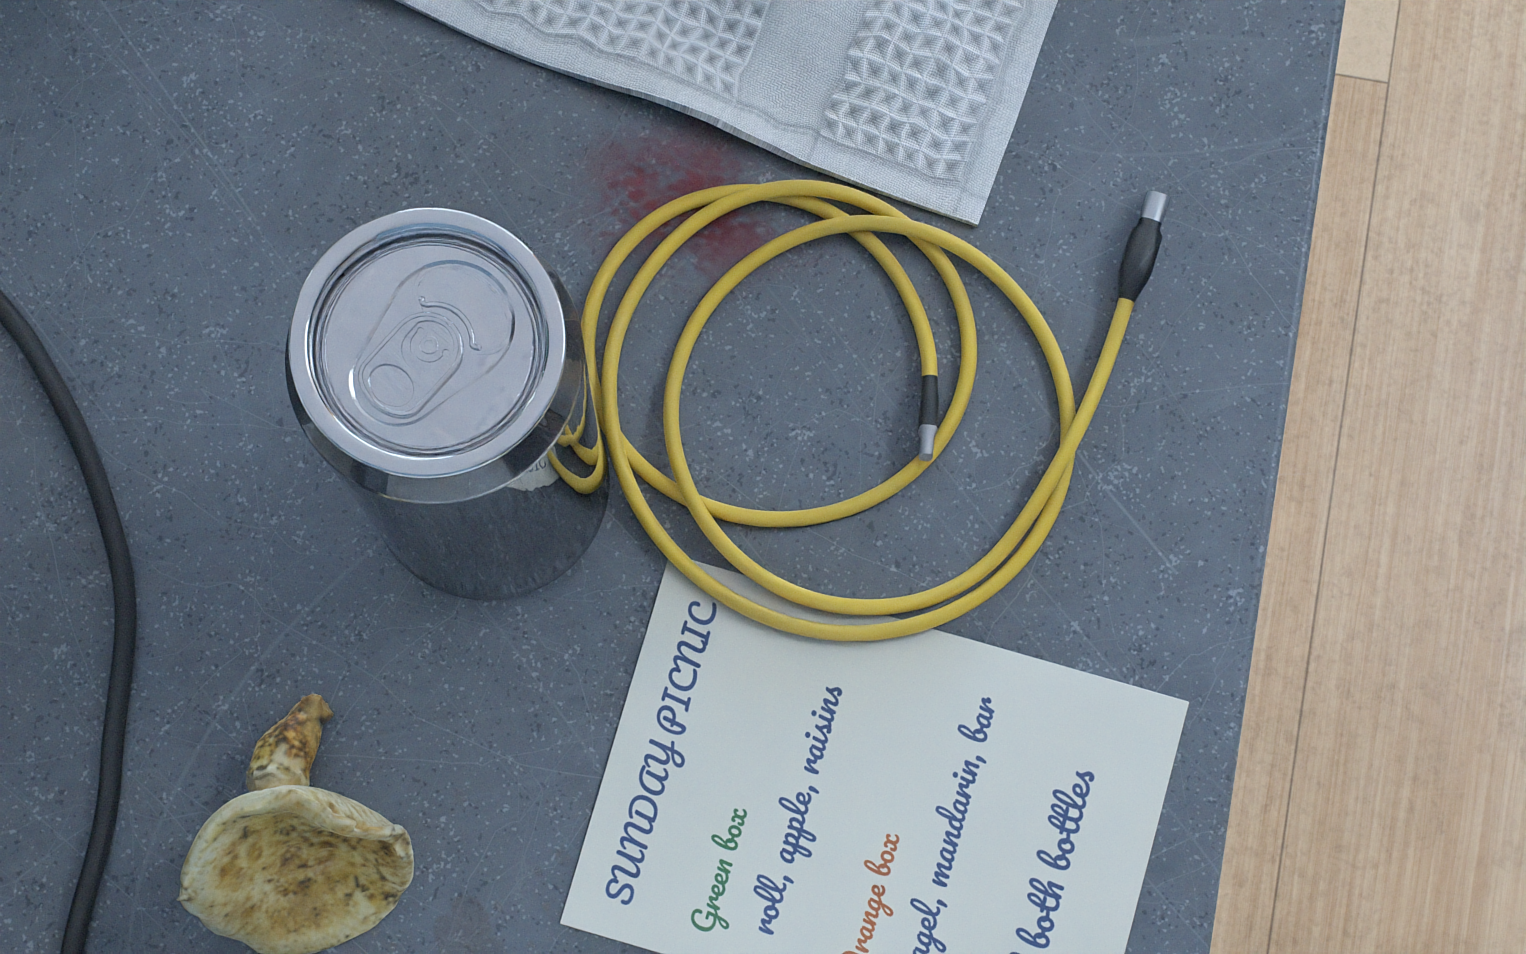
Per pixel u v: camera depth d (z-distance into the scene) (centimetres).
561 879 73.4
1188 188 77.2
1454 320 171.5
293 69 77.6
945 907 73.3
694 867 73.4
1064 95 77.7
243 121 77.3
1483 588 168.3
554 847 73.6
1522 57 174.8
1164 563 75.2
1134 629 74.9
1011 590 75.0
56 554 75.0
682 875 73.4
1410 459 169.8
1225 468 75.7
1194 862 73.7
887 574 75.1
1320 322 171.4
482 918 73.2
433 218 59.0
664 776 73.9
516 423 58.2
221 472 75.4
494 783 73.9
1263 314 76.6
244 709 74.2
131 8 77.9
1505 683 167.2
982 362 76.2
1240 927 164.3
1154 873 73.6
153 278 76.4
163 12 77.9
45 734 74.0
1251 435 75.9
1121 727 74.2
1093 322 76.5
